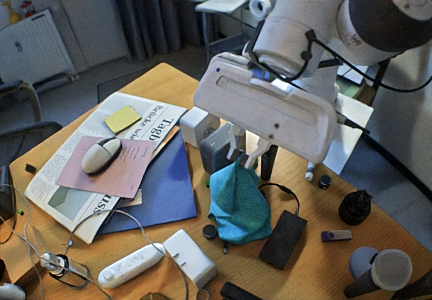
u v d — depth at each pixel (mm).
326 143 284
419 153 1141
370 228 418
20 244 419
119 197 488
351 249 400
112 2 1872
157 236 454
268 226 439
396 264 229
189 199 490
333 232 414
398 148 1263
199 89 361
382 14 192
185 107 670
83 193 501
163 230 460
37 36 1801
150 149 557
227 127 487
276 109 315
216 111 350
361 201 397
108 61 2387
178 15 2197
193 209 475
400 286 226
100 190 501
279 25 283
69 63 2098
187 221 468
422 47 886
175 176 526
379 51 244
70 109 1963
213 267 354
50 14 1724
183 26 2282
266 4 1175
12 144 1043
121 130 602
